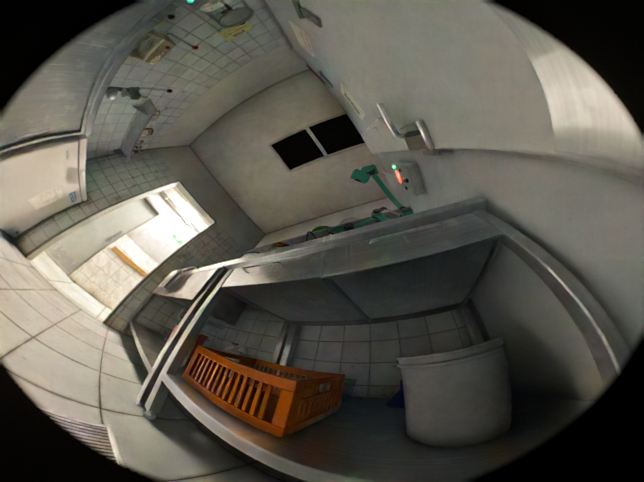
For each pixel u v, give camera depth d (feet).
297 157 6.206
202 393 0.470
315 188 7.380
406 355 1.498
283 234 8.562
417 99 0.643
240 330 3.297
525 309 0.500
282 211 8.608
